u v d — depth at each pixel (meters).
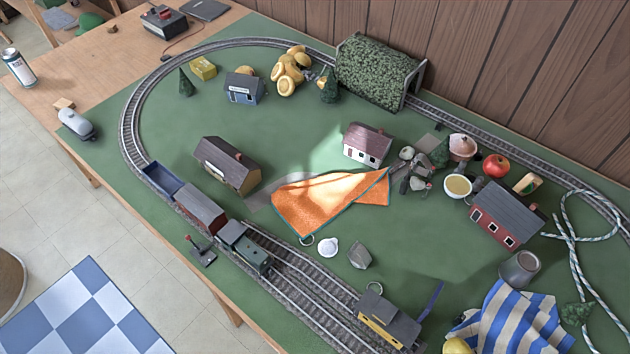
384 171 1.117
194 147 1.206
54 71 1.473
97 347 1.539
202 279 0.936
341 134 1.230
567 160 1.150
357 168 1.143
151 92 1.377
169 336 1.572
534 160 1.142
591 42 0.934
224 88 1.291
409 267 0.946
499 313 0.851
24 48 2.917
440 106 1.306
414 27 1.255
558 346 0.819
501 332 0.828
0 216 1.948
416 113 1.286
